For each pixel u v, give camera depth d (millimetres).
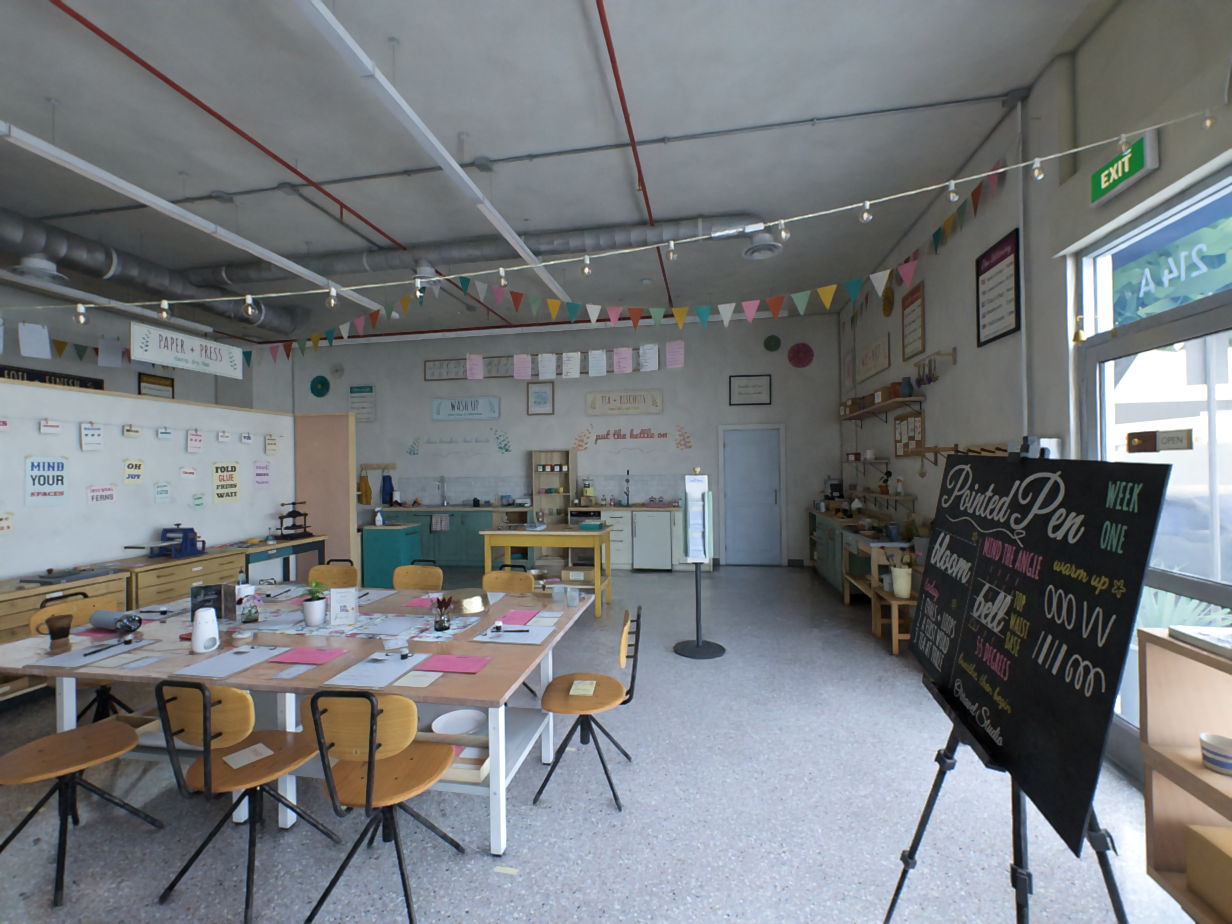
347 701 1636
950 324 4103
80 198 4122
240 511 5551
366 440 8891
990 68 2903
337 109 3152
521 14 2512
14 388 3759
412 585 3659
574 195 4191
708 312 4806
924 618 1441
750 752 2712
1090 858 1956
